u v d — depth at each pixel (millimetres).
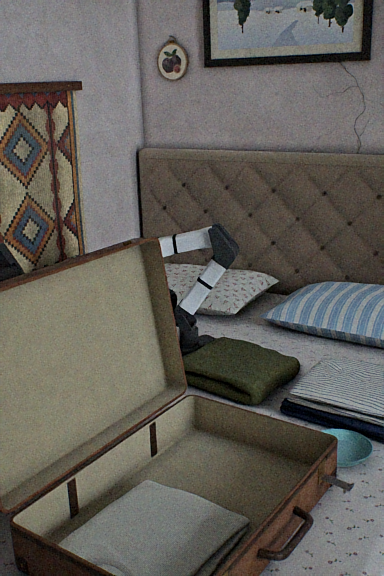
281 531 1199
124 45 2738
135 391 1549
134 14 2769
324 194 2482
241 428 1539
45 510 1238
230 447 1541
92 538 1198
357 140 2452
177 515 1253
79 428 1402
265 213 2623
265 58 2530
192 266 2699
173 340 1587
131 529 1219
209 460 1492
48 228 2480
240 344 1996
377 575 1162
